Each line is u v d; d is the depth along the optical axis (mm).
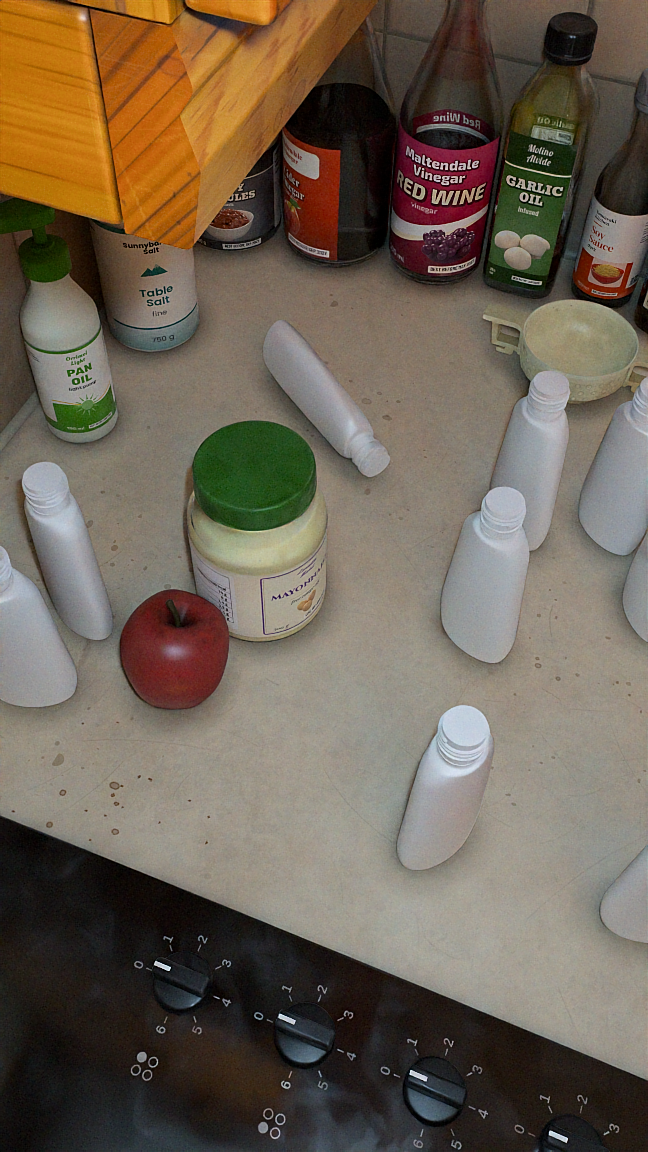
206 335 849
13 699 637
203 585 646
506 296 885
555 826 606
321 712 646
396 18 820
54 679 622
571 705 653
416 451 778
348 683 659
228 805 609
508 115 845
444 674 664
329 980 547
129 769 621
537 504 683
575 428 795
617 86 797
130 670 610
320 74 293
